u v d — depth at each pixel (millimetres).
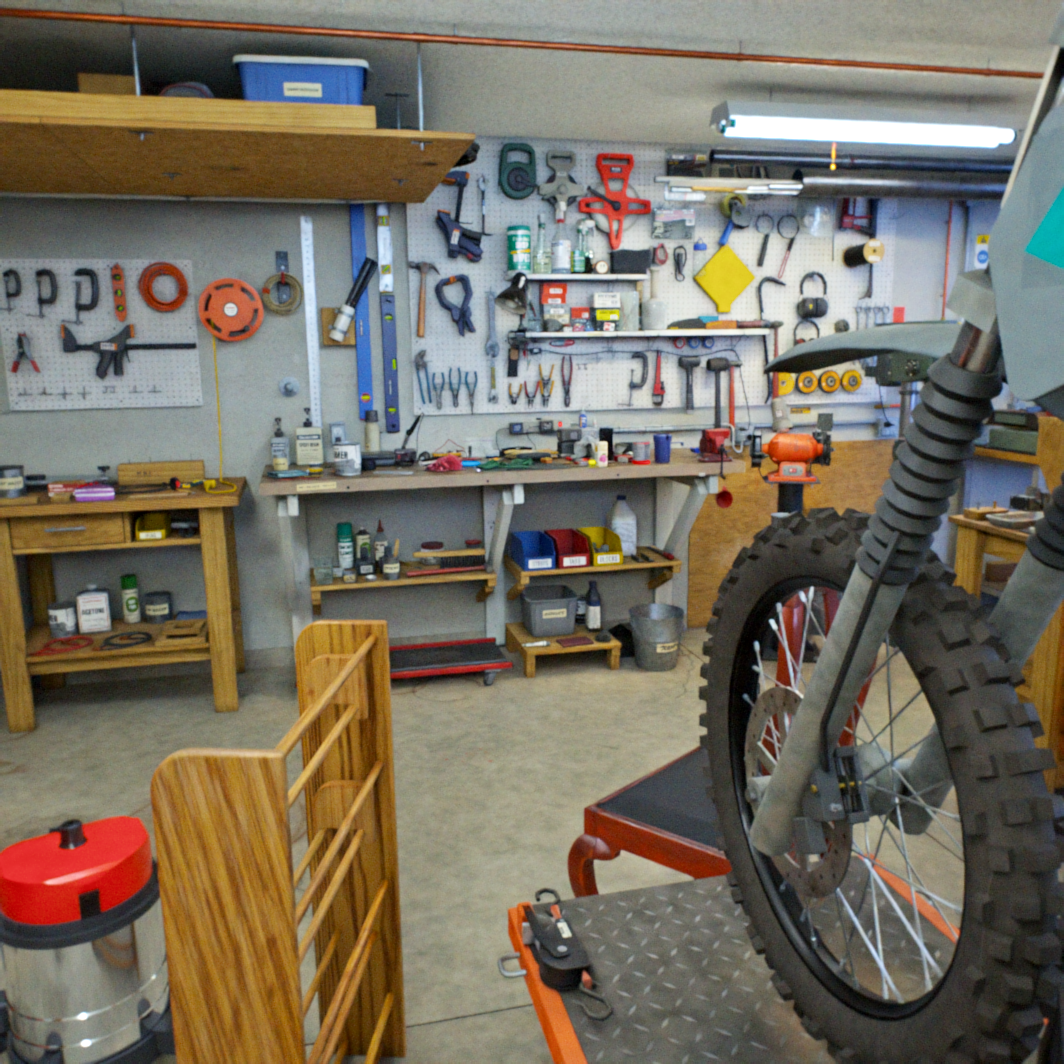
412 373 4245
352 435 4233
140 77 3172
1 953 1782
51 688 4080
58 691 4059
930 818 1177
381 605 4409
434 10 2588
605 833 2067
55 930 1722
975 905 873
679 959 1450
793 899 1342
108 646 3701
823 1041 1274
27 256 3799
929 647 942
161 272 3841
